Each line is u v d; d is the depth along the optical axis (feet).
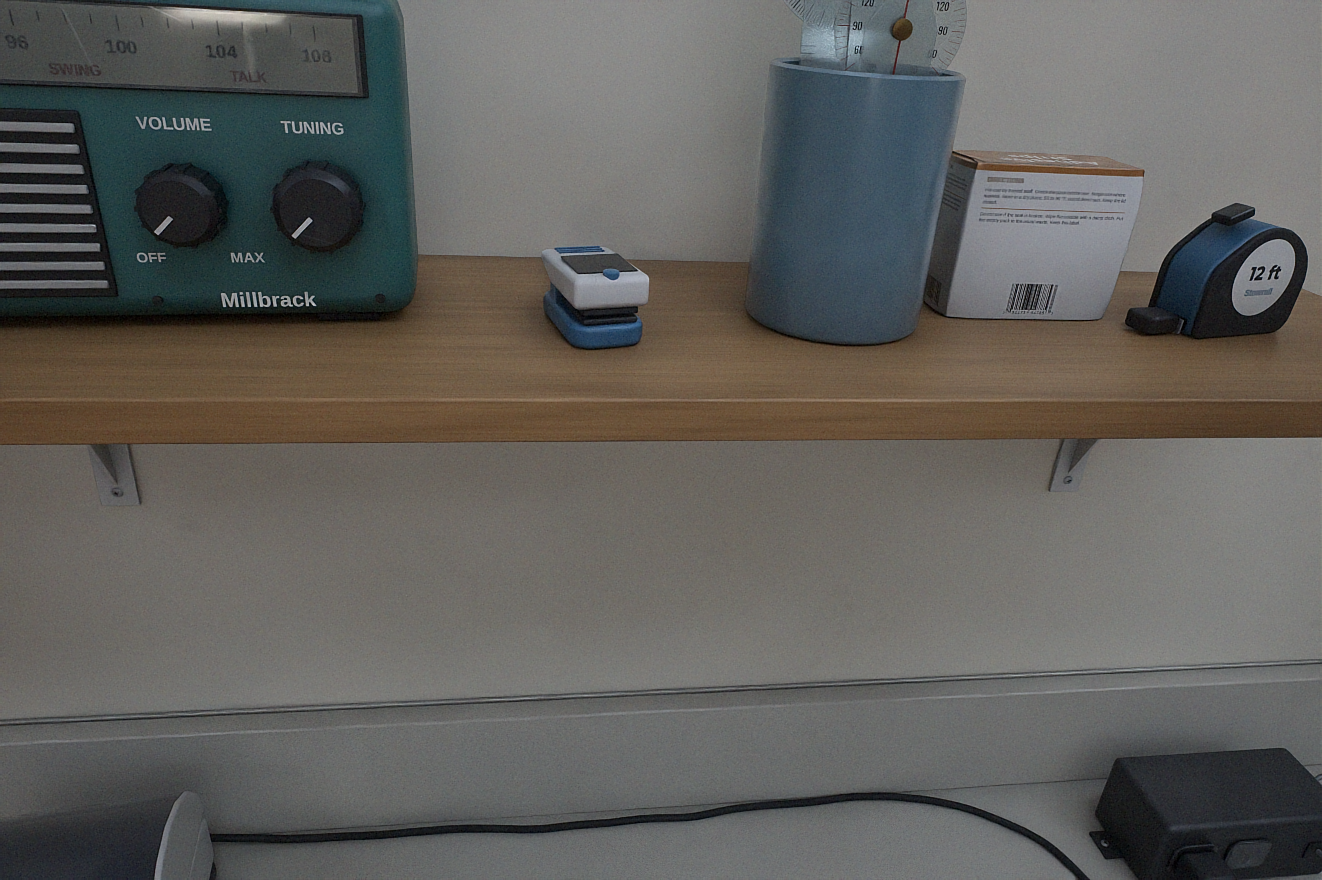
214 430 1.090
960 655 2.316
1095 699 2.351
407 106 1.306
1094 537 2.198
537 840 2.210
